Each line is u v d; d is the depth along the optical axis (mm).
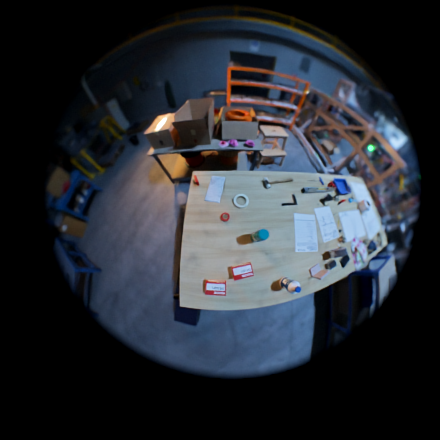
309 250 611
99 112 1921
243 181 896
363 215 723
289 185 890
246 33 1617
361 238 603
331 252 529
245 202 801
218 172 938
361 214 731
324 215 744
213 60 2575
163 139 1090
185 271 546
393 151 587
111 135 2950
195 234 672
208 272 554
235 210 767
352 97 1172
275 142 2100
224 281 515
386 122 4960
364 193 874
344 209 768
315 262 563
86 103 2081
